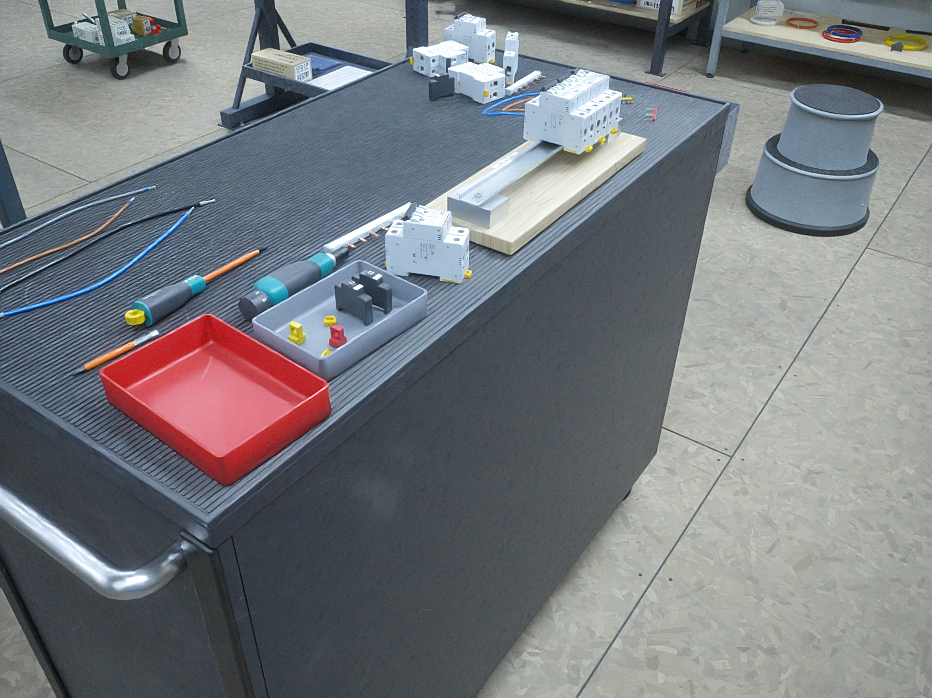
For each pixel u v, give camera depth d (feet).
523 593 4.566
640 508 6.140
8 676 5.002
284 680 2.736
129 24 13.391
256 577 2.389
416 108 4.342
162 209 3.436
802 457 6.587
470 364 3.025
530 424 3.734
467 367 3.014
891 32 12.795
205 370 2.594
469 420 3.190
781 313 8.167
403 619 3.354
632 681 5.042
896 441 6.748
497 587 4.169
